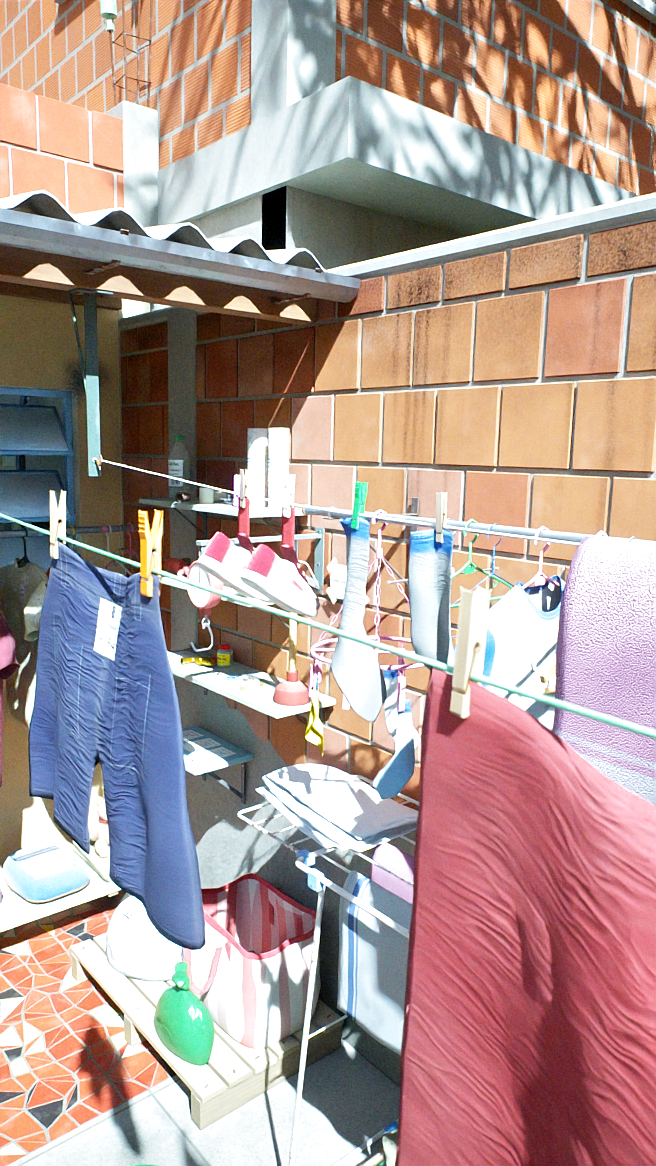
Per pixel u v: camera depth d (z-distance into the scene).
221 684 2.591
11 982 2.834
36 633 2.751
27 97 2.905
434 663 0.471
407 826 1.967
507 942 0.446
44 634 0.933
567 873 0.400
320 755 2.567
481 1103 0.480
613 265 1.673
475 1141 0.487
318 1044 2.490
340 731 2.487
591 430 1.740
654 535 1.657
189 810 3.228
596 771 0.425
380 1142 2.211
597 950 0.380
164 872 0.724
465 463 2.010
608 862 0.376
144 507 3.307
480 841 0.459
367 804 2.039
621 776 0.949
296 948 2.428
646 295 1.625
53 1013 2.684
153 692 0.728
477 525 1.621
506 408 1.905
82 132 3.047
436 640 1.230
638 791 0.935
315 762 2.590
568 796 0.397
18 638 2.946
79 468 3.302
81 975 2.848
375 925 1.684
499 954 0.452
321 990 2.663
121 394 3.359
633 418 1.665
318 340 2.387
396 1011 1.663
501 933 0.450
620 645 0.931
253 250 2.140
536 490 1.863
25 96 2.900
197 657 2.824
